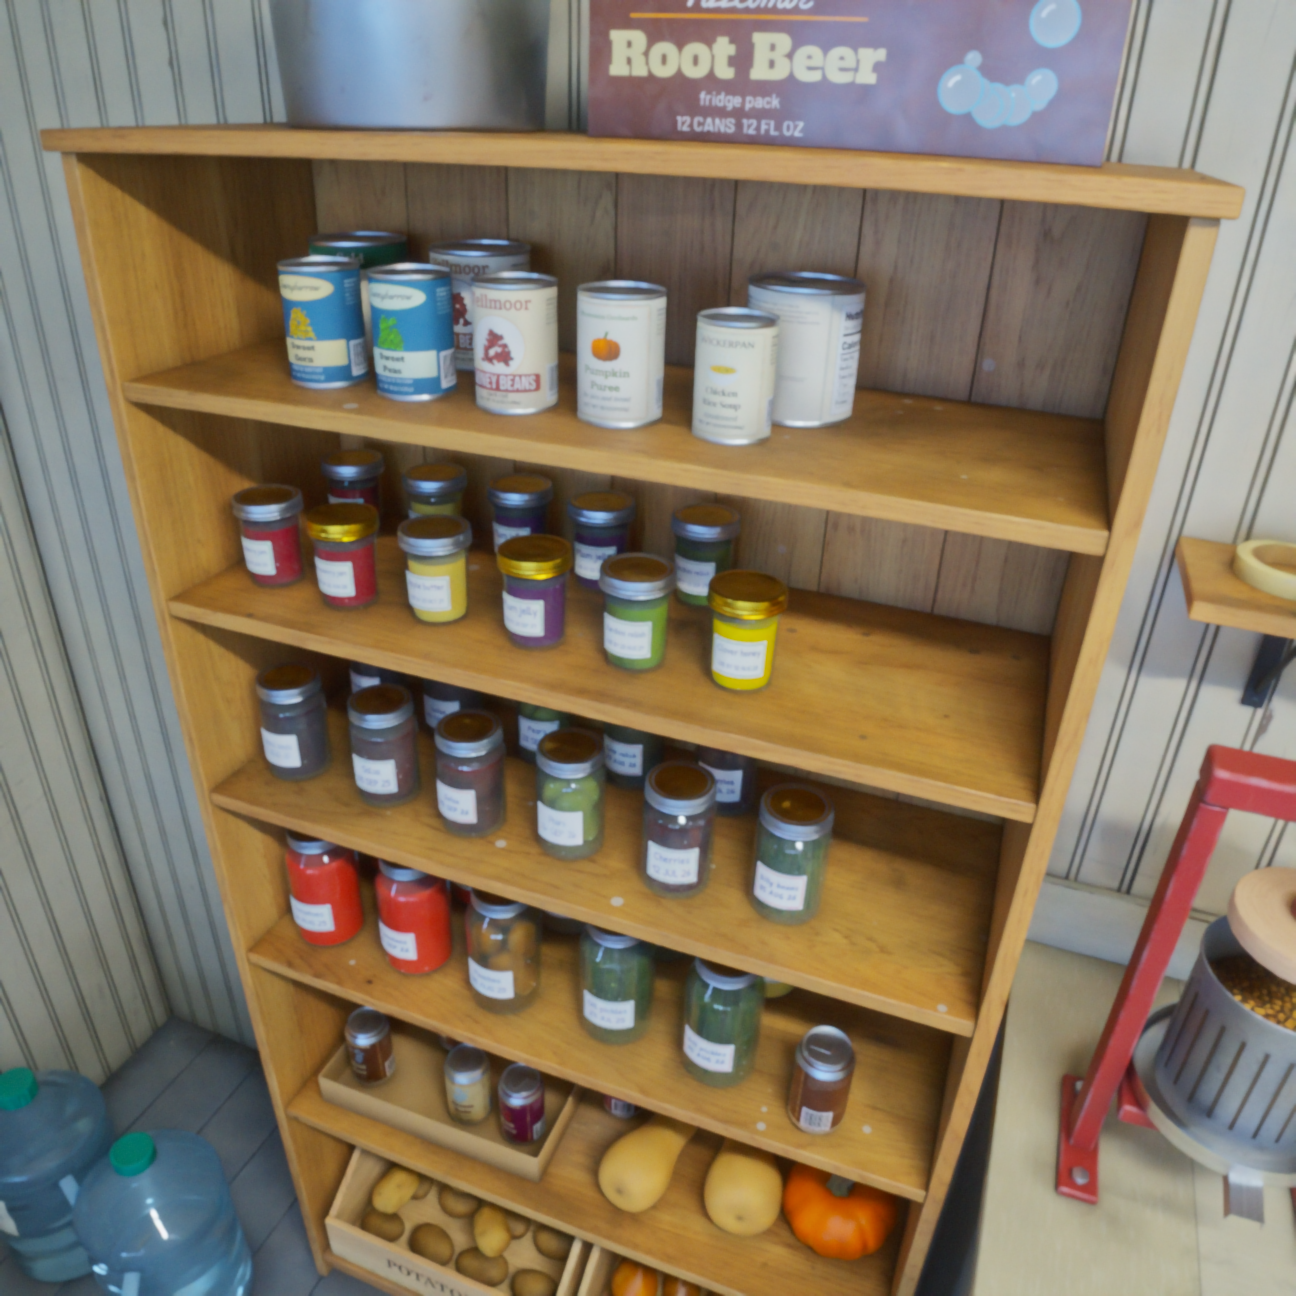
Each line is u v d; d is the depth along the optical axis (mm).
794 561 1158
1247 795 771
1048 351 962
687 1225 1364
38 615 1697
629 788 1251
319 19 786
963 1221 1287
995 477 797
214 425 1103
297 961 1332
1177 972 1214
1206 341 925
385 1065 1522
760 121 765
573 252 1090
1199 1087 871
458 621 1066
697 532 1060
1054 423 948
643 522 1207
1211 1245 919
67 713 1796
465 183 1098
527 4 829
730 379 817
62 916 1871
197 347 1056
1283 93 820
